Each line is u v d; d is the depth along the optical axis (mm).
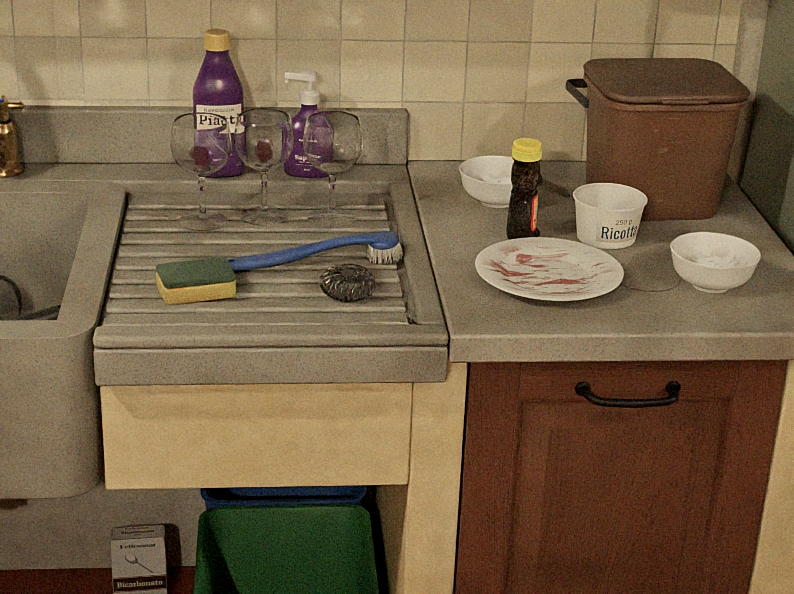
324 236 2098
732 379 1902
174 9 2222
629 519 1987
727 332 1841
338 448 1897
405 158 2336
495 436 1909
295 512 2337
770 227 2162
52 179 2232
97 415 1861
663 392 1902
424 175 2304
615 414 1916
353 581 2388
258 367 1804
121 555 2513
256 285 1958
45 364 1778
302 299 1924
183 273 1892
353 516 2345
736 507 1992
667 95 2063
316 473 1911
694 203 2159
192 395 1844
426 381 1834
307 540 2359
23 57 2234
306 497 2581
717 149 2119
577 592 2034
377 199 2253
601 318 1864
